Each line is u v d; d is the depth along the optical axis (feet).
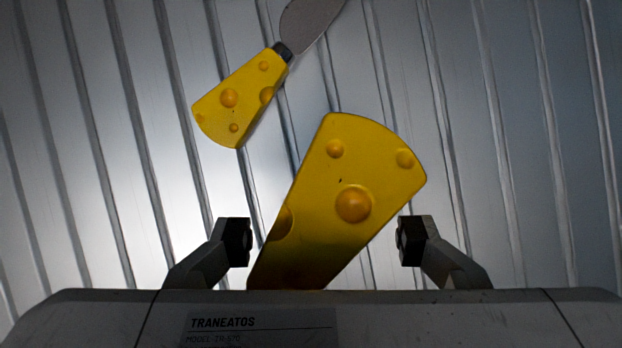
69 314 0.342
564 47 0.970
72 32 1.083
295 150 1.079
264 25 1.049
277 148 1.042
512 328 0.313
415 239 0.454
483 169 1.015
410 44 0.993
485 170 1.015
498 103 0.998
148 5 1.023
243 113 0.962
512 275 1.039
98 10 1.033
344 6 0.993
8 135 1.116
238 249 0.475
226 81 0.956
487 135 1.005
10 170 1.101
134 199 1.082
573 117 0.986
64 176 1.089
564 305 0.330
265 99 0.978
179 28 1.025
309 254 0.468
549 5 0.961
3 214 1.113
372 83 1.009
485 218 1.028
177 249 1.090
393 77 1.004
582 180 1.002
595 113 1.019
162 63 1.037
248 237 0.513
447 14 0.979
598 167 0.995
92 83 1.055
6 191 1.105
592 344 0.297
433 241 0.448
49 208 1.102
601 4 0.952
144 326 0.330
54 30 1.046
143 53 1.038
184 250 1.089
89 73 1.053
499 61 0.984
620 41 0.959
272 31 1.013
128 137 1.065
